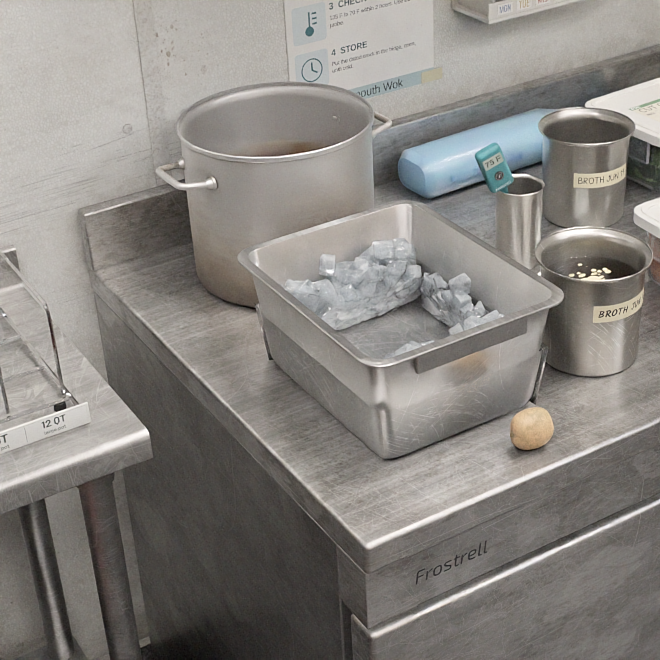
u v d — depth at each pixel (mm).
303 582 1584
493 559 1516
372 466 1508
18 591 2162
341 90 1884
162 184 1978
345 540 1429
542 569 1567
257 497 1633
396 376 1437
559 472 1500
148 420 1934
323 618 1563
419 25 2095
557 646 1649
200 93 1950
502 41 2195
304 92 1914
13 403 1656
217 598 1906
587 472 1526
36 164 1866
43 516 2035
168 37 1887
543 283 1536
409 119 2127
